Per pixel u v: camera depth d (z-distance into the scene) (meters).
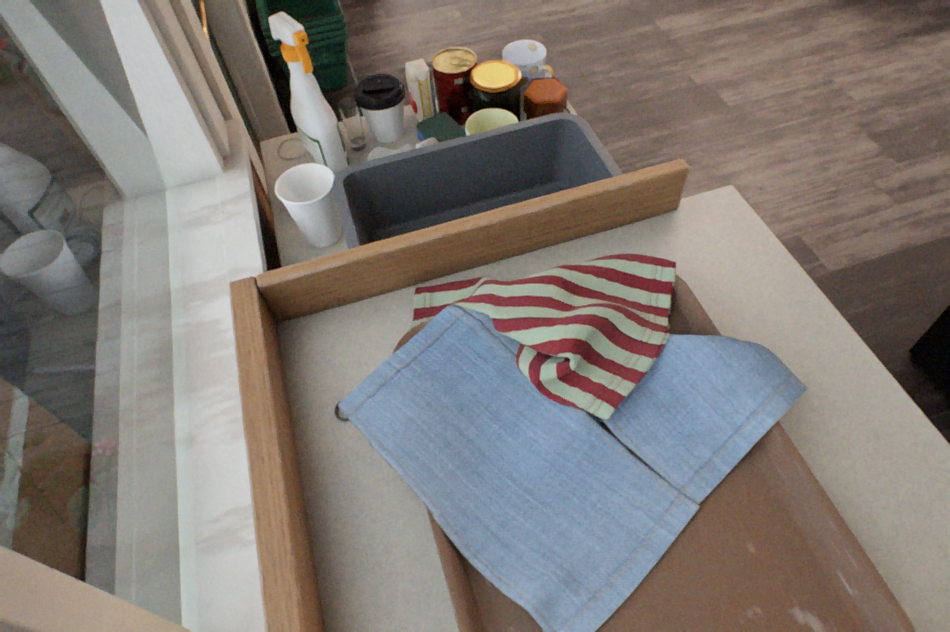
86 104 0.862
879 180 2.320
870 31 2.874
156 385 0.785
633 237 0.714
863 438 0.560
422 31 3.092
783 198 2.295
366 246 0.641
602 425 0.554
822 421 0.571
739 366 0.542
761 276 0.672
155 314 0.851
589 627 0.458
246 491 0.697
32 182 2.592
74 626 0.394
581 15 3.094
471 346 0.591
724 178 2.373
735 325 0.637
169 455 0.728
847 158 2.398
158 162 0.960
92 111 0.872
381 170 0.959
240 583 0.640
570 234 0.706
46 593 0.377
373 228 1.028
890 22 2.906
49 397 1.977
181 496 0.698
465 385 0.575
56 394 1.982
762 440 0.532
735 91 2.675
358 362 0.637
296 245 1.036
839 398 0.584
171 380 0.788
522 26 3.066
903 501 0.526
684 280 0.674
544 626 0.457
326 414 0.605
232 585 0.639
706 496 0.512
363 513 0.546
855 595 0.461
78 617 0.400
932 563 0.497
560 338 0.550
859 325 1.960
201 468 0.716
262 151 1.182
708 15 3.028
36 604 0.365
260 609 0.624
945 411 1.777
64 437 1.891
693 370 0.551
